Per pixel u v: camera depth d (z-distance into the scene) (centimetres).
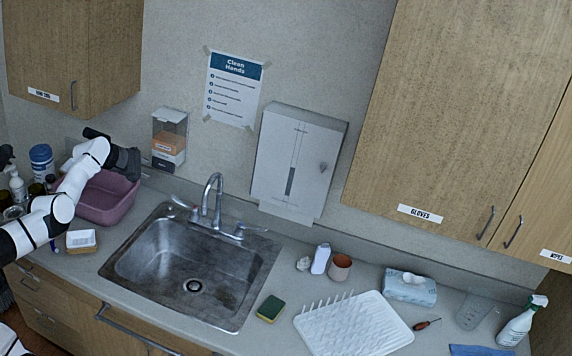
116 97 145.3
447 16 86.1
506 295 155.6
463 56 89.4
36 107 183.8
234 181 168.7
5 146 133.5
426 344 134.5
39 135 192.9
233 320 130.9
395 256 161.7
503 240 109.4
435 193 108.8
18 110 189.5
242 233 163.5
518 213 104.0
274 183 150.7
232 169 166.0
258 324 131.7
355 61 130.7
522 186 100.0
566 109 86.7
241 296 161.4
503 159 98.3
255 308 137.2
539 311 141.7
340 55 131.1
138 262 157.0
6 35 125.5
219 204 159.6
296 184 148.2
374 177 111.9
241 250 162.1
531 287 152.3
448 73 92.5
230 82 147.1
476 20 84.4
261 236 168.4
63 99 131.4
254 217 172.5
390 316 143.3
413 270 162.7
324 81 137.1
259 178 151.6
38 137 193.9
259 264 160.5
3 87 185.2
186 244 169.4
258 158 147.4
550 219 101.7
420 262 159.7
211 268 170.8
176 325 124.7
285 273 153.9
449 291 159.1
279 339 128.0
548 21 78.7
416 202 111.9
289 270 155.6
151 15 142.4
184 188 176.2
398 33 91.5
